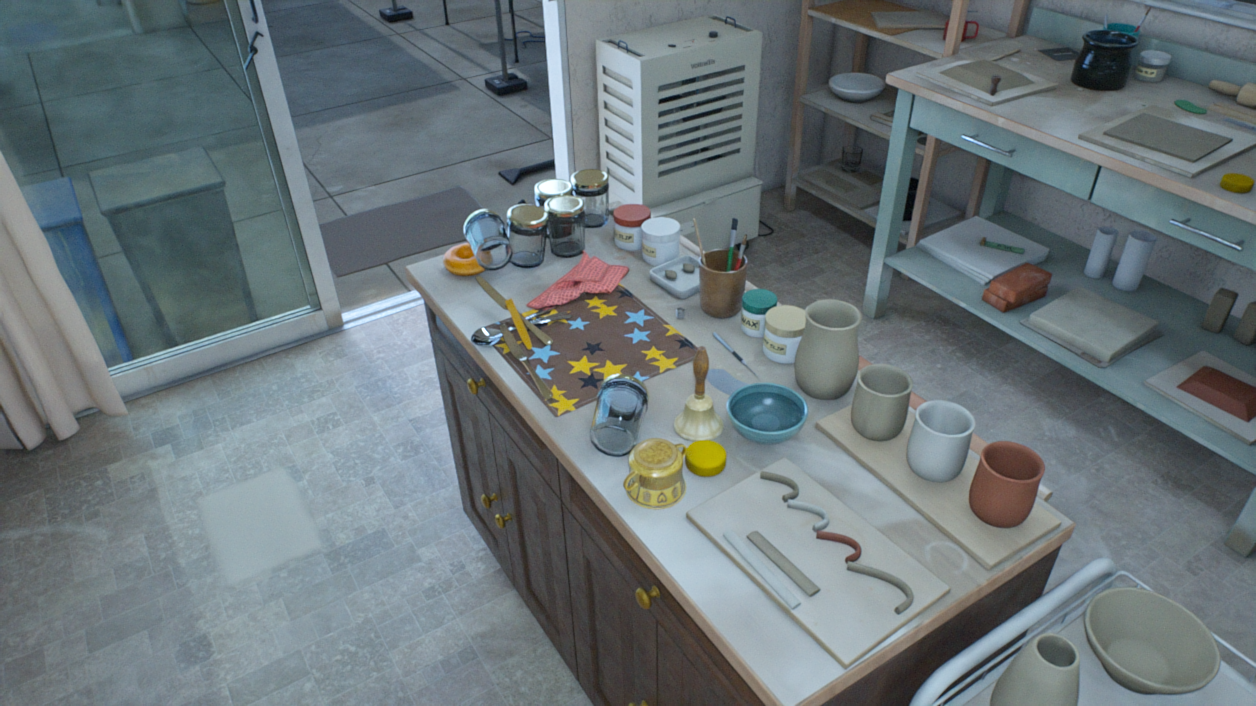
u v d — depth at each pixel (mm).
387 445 2718
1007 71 2608
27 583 2317
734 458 1410
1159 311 2750
